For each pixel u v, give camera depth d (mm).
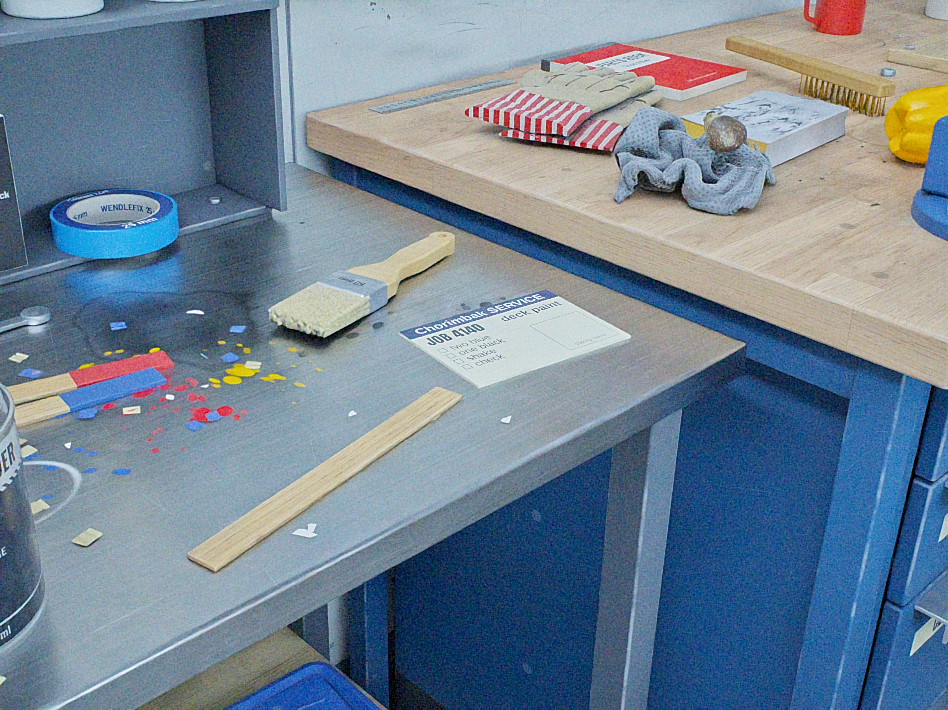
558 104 1224
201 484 718
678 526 1157
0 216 961
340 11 1280
